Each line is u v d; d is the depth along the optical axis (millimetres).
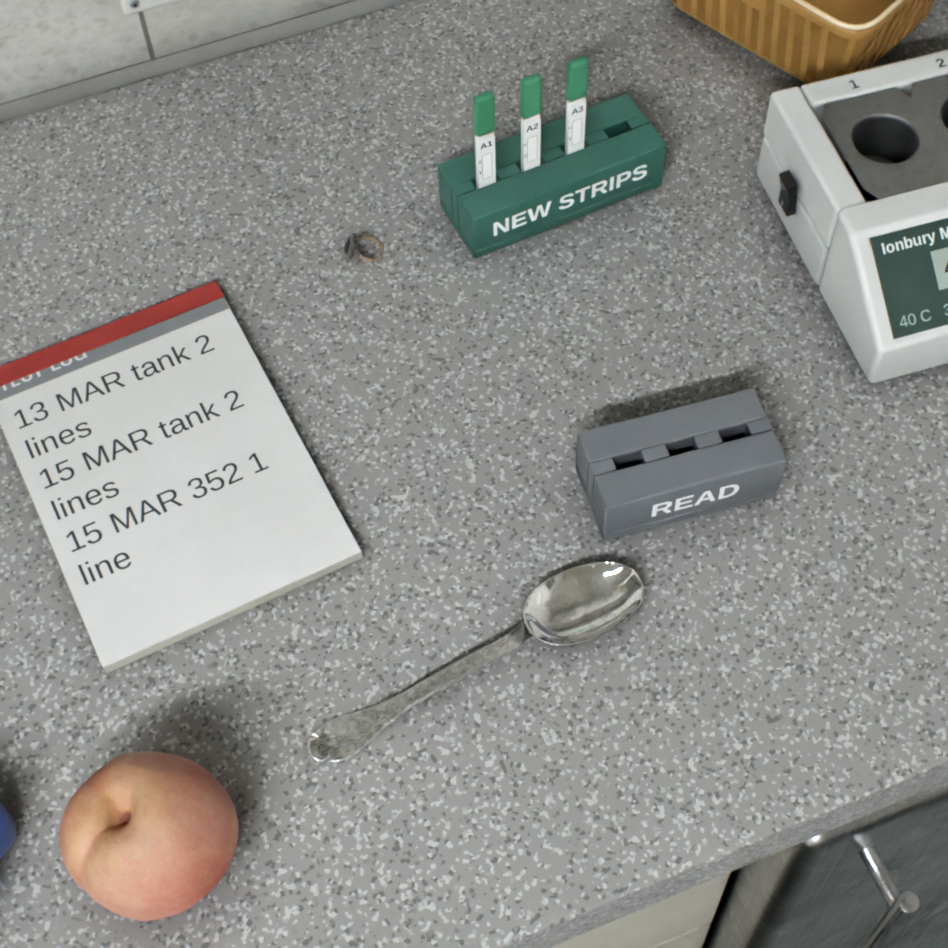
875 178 882
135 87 1037
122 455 876
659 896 775
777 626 820
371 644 820
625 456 836
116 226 974
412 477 873
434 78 1034
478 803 773
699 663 810
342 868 758
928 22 1051
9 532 861
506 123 1012
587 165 941
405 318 931
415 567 843
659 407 894
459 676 798
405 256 956
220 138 1011
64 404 895
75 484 866
